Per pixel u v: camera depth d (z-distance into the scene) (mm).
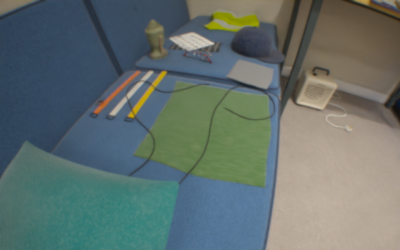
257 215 292
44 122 408
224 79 588
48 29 366
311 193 712
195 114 465
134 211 197
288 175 782
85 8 465
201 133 423
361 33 881
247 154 381
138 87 552
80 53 492
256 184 333
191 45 761
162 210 213
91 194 196
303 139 924
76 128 436
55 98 435
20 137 340
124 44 679
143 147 394
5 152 300
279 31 1114
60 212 168
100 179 222
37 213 160
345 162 808
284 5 964
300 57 699
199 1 1117
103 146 396
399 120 1018
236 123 443
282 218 648
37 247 132
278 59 675
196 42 784
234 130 428
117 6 589
